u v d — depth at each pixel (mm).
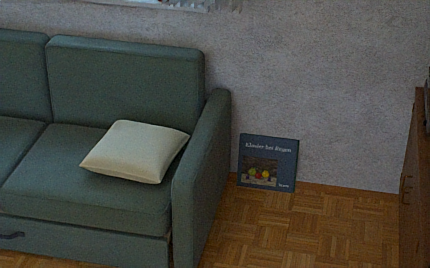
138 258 3400
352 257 3620
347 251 3656
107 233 3360
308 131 3903
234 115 3949
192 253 3330
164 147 3419
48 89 3845
